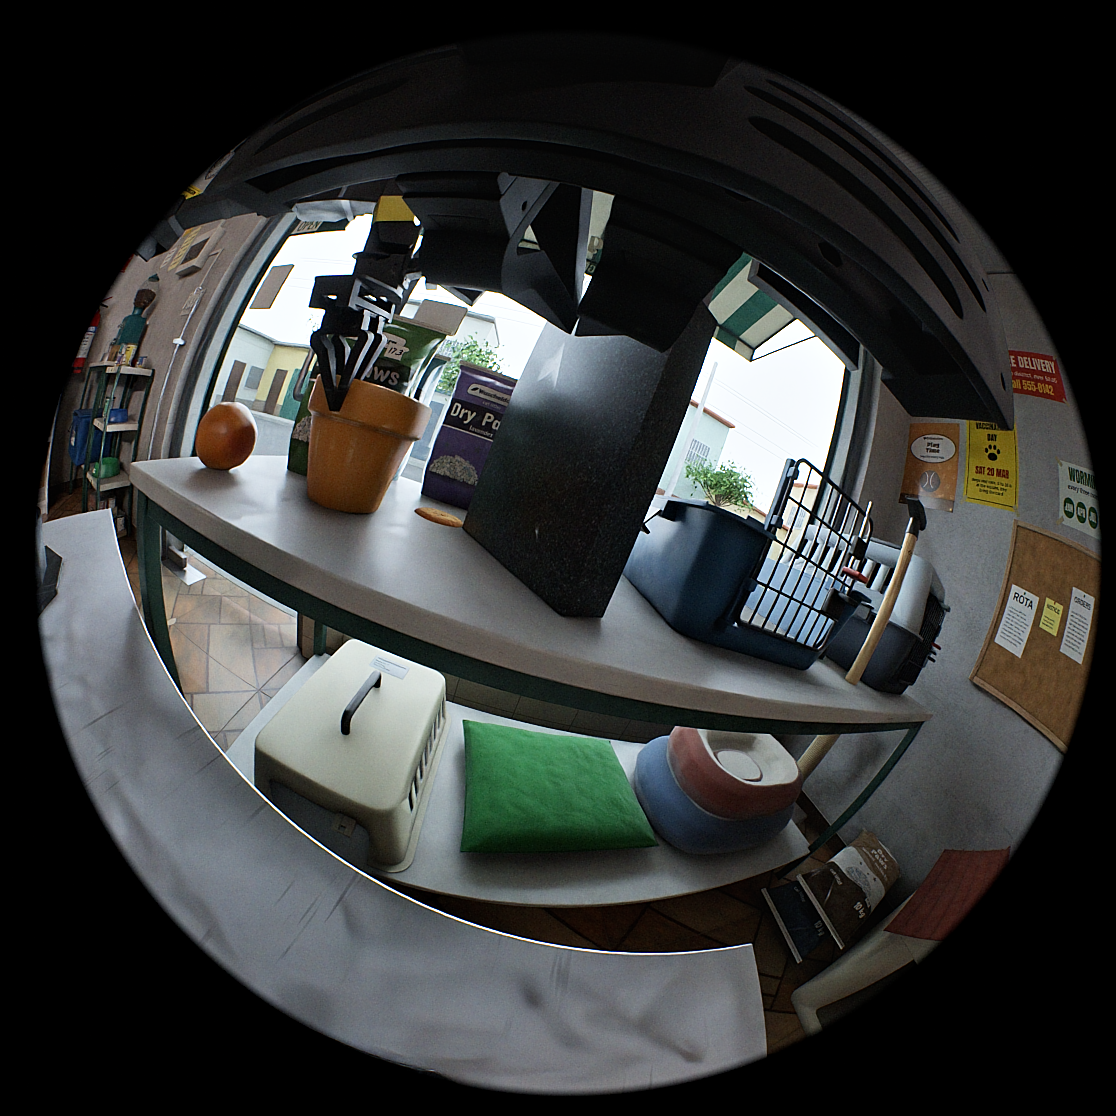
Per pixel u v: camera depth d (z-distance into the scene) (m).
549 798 0.536
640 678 0.213
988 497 0.466
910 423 0.878
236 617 0.789
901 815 0.465
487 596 0.243
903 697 0.467
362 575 0.187
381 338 0.224
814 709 0.259
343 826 0.295
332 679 0.517
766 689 0.263
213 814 0.070
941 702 0.538
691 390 0.248
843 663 0.519
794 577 0.497
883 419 0.884
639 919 0.441
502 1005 0.051
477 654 0.194
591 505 0.256
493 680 0.219
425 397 0.556
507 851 0.426
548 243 0.066
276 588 0.182
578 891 0.404
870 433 0.913
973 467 0.535
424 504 0.483
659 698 0.220
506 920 0.386
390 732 0.479
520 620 0.226
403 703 0.563
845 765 0.833
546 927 0.390
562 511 0.279
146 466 0.120
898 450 0.931
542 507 0.300
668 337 0.050
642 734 1.088
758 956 0.274
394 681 0.609
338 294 0.132
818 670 0.417
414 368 0.373
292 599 0.186
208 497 0.159
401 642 0.204
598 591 0.274
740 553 0.295
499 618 0.216
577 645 0.222
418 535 0.318
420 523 0.366
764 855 0.533
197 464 0.199
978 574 0.506
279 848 0.089
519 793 0.524
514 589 0.282
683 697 0.223
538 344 0.363
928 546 0.770
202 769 0.090
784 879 0.549
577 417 0.284
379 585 0.186
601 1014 0.050
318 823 0.328
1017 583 0.306
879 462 0.930
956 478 0.632
